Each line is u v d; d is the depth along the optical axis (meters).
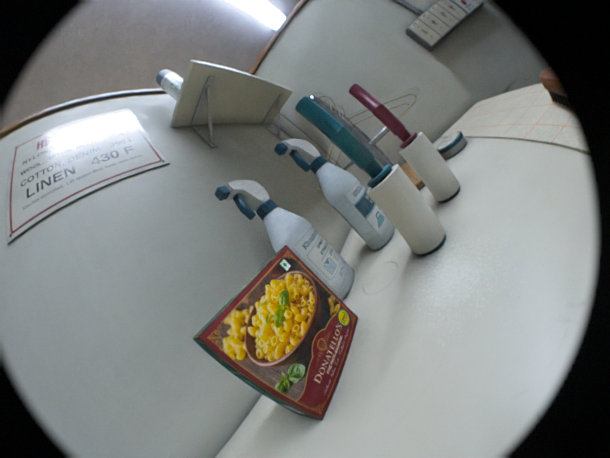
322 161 0.312
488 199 0.127
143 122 0.323
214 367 0.184
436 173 0.198
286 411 0.136
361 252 0.360
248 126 0.607
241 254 0.307
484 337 0.059
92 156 0.201
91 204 0.179
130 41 0.525
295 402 0.103
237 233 0.326
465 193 0.176
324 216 0.536
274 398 0.109
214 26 0.927
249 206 0.294
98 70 0.512
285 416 0.129
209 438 0.118
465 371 0.055
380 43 0.383
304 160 0.295
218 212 0.326
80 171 0.176
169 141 0.344
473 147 0.214
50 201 0.122
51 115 0.129
